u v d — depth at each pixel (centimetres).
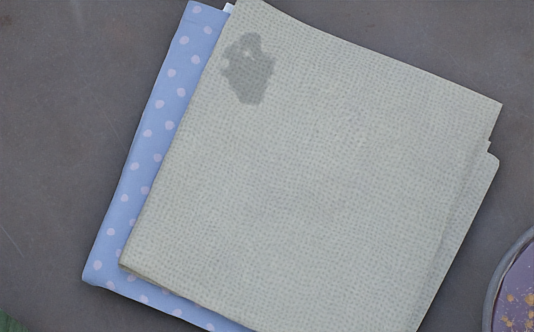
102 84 72.1
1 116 72.0
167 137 70.0
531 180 69.7
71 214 70.7
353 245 68.2
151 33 72.6
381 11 72.1
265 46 70.7
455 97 70.2
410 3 72.1
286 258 68.3
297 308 67.5
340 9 72.3
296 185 69.0
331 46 71.2
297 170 69.2
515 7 71.7
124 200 68.9
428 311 68.6
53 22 73.0
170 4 72.8
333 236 68.4
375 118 69.6
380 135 69.3
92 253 68.3
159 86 70.7
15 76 72.5
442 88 70.3
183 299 68.1
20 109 72.1
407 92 70.1
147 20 72.7
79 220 70.6
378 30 71.9
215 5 72.7
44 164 71.4
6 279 70.2
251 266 68.3
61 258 70.2
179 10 72.7
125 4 73.0
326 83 70.2
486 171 69.3
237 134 69.7
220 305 67.5
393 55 71.6
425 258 68.1
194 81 70.7
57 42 72.7
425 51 71.5
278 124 69.8
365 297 67.7
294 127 69.7
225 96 69.9
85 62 72.4
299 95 70.1
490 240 69.2
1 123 72.0
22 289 70.0
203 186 69.0
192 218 68.6
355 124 69.6
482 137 69.9
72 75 72.3
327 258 68.2
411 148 69.1
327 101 69.9
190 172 68.9
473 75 71.1
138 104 71.8
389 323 67.3
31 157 71.5
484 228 69.3
